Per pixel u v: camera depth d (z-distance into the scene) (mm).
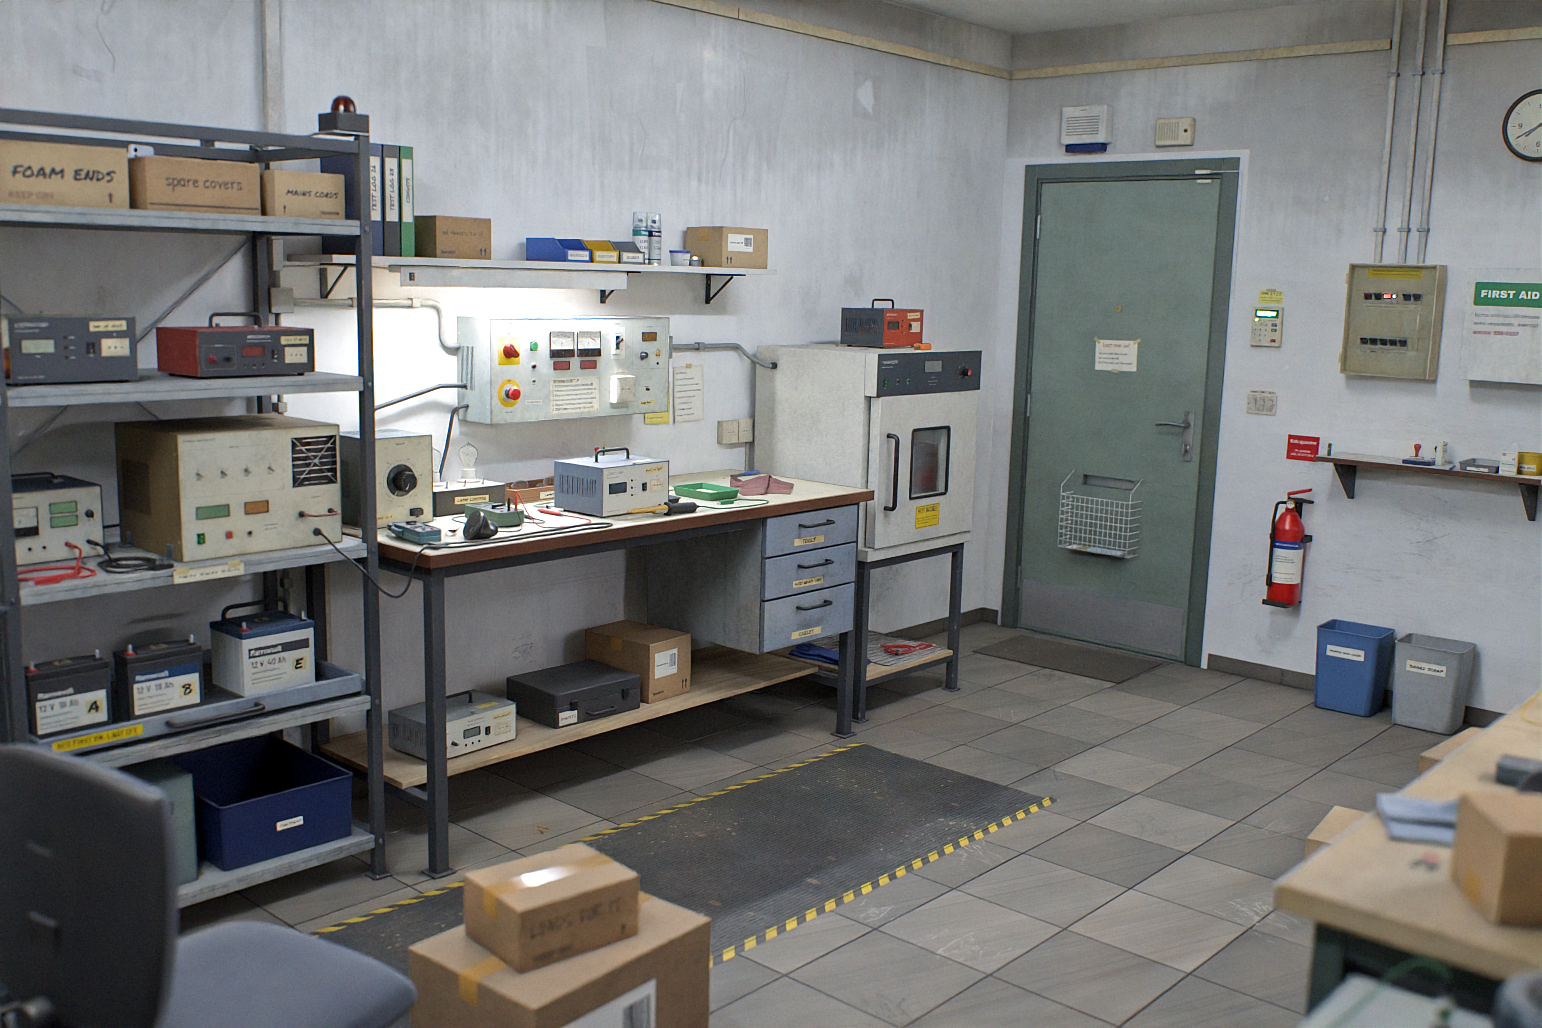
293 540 3481
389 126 4078
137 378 3169
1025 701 5481
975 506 6603
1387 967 1751
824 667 5295
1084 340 6243
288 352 3446
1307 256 5540
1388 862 1872
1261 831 4209
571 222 4619
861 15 5546
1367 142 5337
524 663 4720
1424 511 5347
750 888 3718
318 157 3551
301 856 3555
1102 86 6049
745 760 4727
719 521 4313
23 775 1933
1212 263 5807
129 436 3395
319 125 3404
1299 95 5490
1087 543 6223
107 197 3025
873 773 4622
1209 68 5722
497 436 4514
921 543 5269
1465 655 5138
